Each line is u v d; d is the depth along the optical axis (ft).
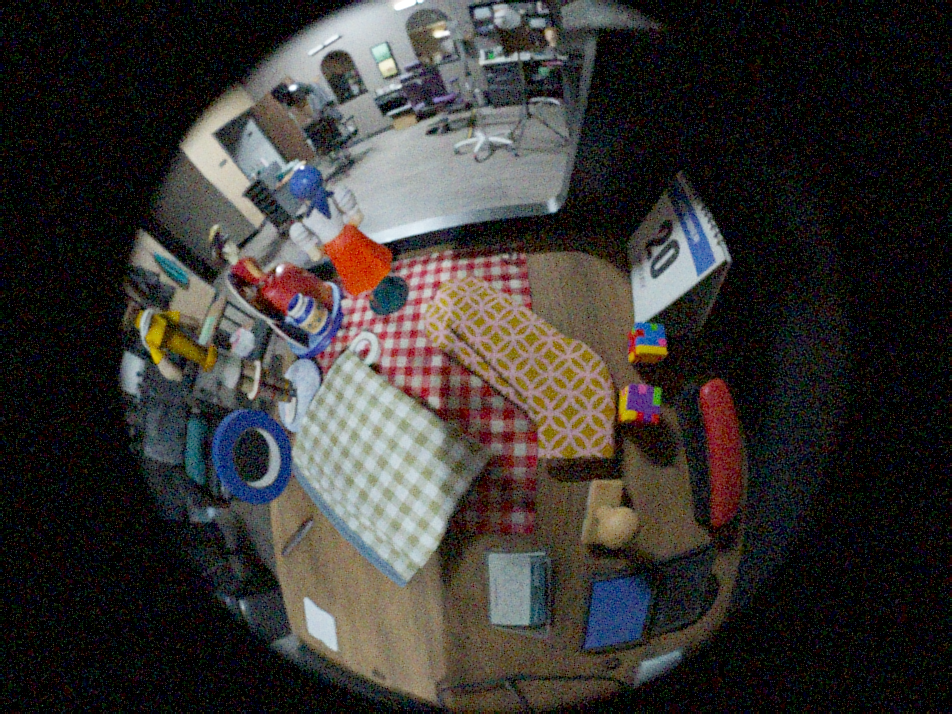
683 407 0.637
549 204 0.962
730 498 0.386
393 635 0.489
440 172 5.931
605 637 0.362
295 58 3.587
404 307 1.021
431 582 0.596
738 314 0.612
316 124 5.665
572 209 0.910
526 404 0.755
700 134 0.428
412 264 1.111
